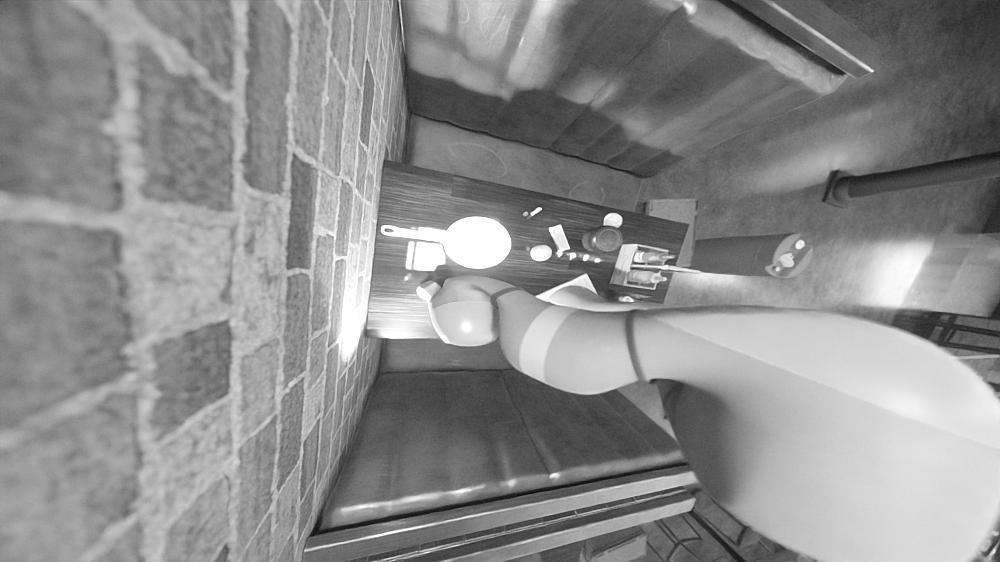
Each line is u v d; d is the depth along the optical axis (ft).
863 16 6.417
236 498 0.851
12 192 0.314
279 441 1.088
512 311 1.019
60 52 0.336
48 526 0.393
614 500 2.358
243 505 0.896
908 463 0.393
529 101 2.537
